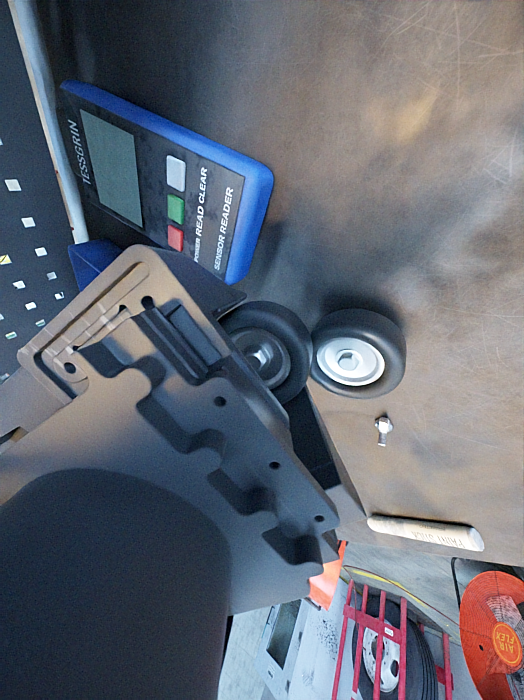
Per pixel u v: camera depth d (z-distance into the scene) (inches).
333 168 4.70
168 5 4.60
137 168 5.84
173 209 5.80
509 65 3.10
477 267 4.42
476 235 4.18
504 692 48.10
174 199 5.61
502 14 2.93
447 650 98.66
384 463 9.14
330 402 8.76
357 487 11.22
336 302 6.33
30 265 10.98
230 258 6.00
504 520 7.61
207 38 4.57
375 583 114.31
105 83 6.21
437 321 5.30
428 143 3.86
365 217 4.89
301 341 4.03
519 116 3.28
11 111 7.59
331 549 2.22
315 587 63.71
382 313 5.85
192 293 1.97
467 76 3.31
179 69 5.13
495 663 49.14
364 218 4.91
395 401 7.18
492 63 3.16
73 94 5.59
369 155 4.32
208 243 6.02
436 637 110.30
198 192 5.33
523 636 47.48
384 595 112.72
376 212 4.75
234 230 5.43
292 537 2.20
